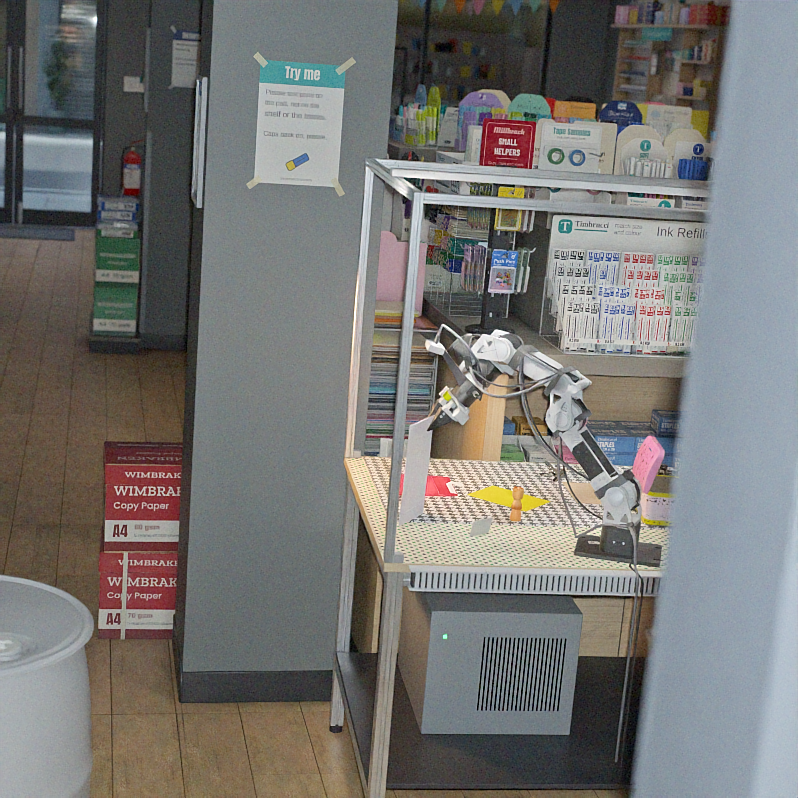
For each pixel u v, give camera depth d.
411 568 2.952
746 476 0.811
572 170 4.092
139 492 4.219
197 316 3.752
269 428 3.808
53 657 2.435
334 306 3.761
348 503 3.694
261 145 3.624
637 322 3.868
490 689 3.370
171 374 7.678
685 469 0.894
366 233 3.557
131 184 12.577
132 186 12.583
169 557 4.281
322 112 3.632
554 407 3.101
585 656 3.886
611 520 3.091
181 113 7.953
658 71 11.636
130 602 4.299
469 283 3.963
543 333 4.069
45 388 7.174
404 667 3.636
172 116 7.948
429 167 3.544
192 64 7.899
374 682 3.625
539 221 4.027
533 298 4.130
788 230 0.771
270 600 3.926
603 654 4.060
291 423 3.816
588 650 4.048
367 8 3.593
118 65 12.480
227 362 3.743
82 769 2.574
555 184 3.136
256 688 3.974
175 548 4.284
